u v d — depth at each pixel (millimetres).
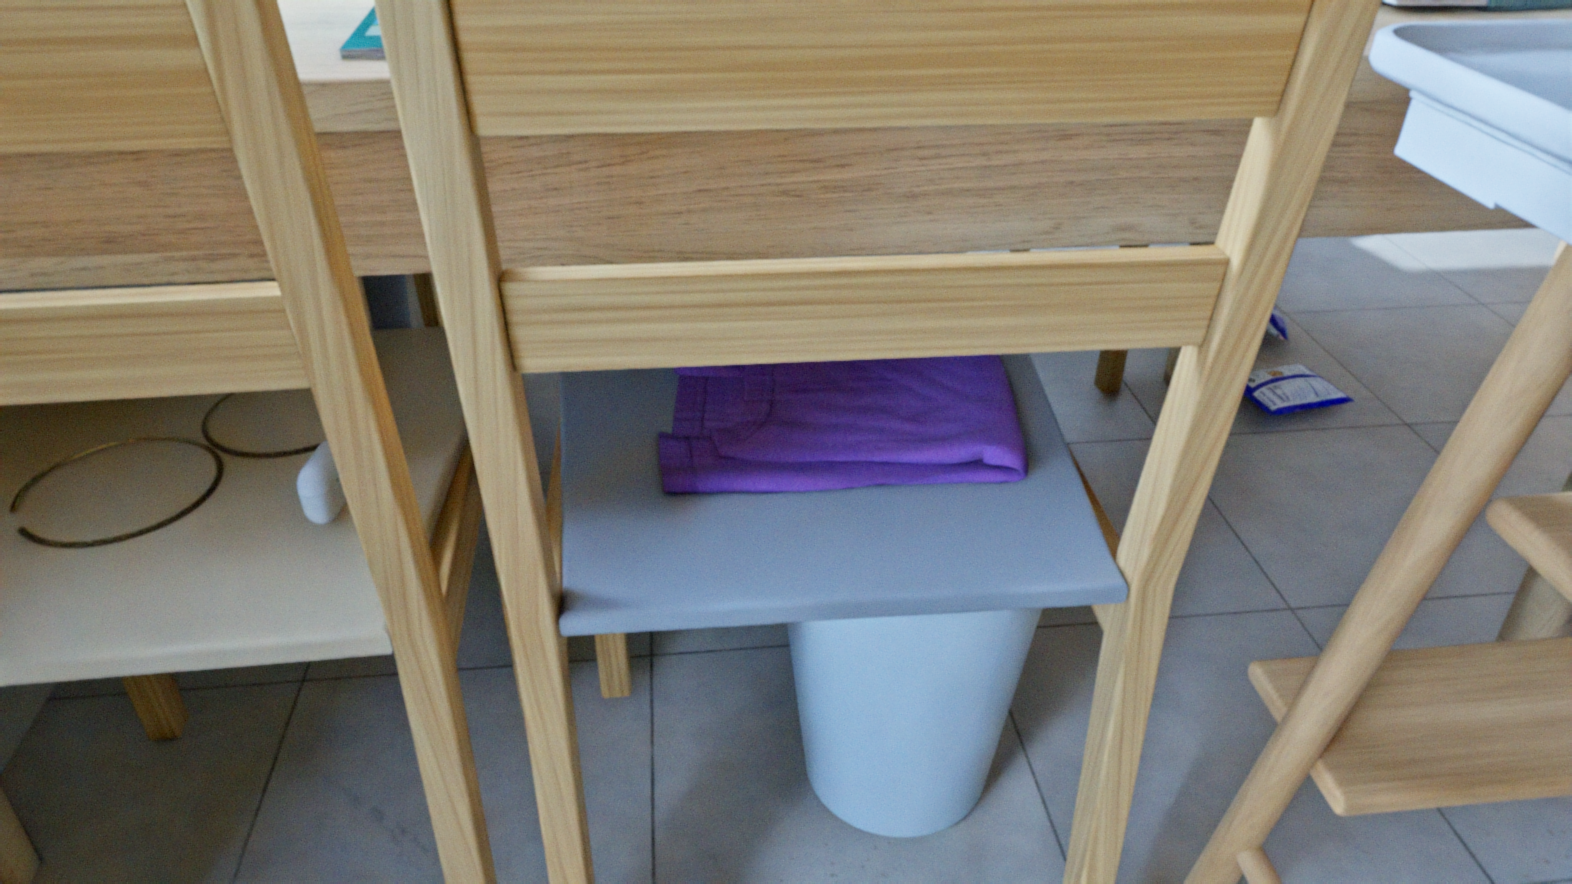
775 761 1174
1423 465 1654
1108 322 588
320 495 748
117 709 1231
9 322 516
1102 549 750
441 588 745
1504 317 2073
